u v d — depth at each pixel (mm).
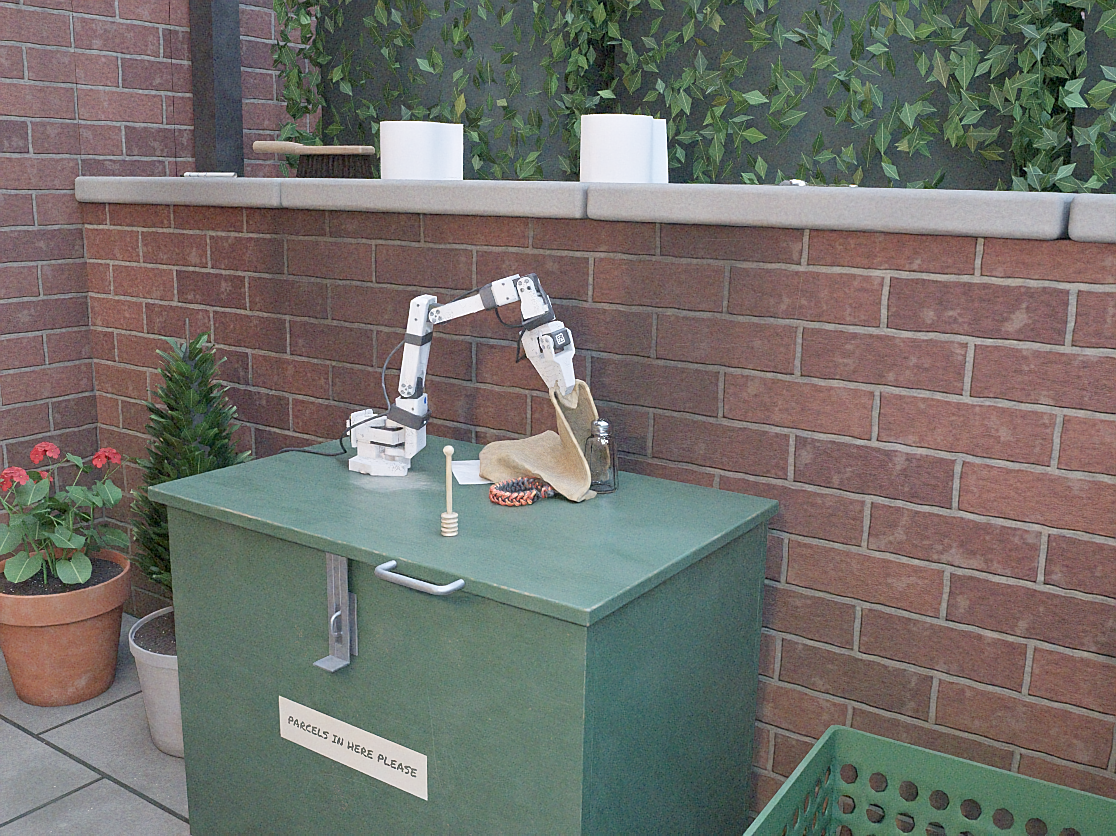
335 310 1948
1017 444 1315
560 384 1508
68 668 2031
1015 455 1319
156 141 2470
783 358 1473
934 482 1382
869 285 1388
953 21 1658
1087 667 1310
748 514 1408
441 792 1277
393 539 1284
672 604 1274
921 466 1388
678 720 1334
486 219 1720
